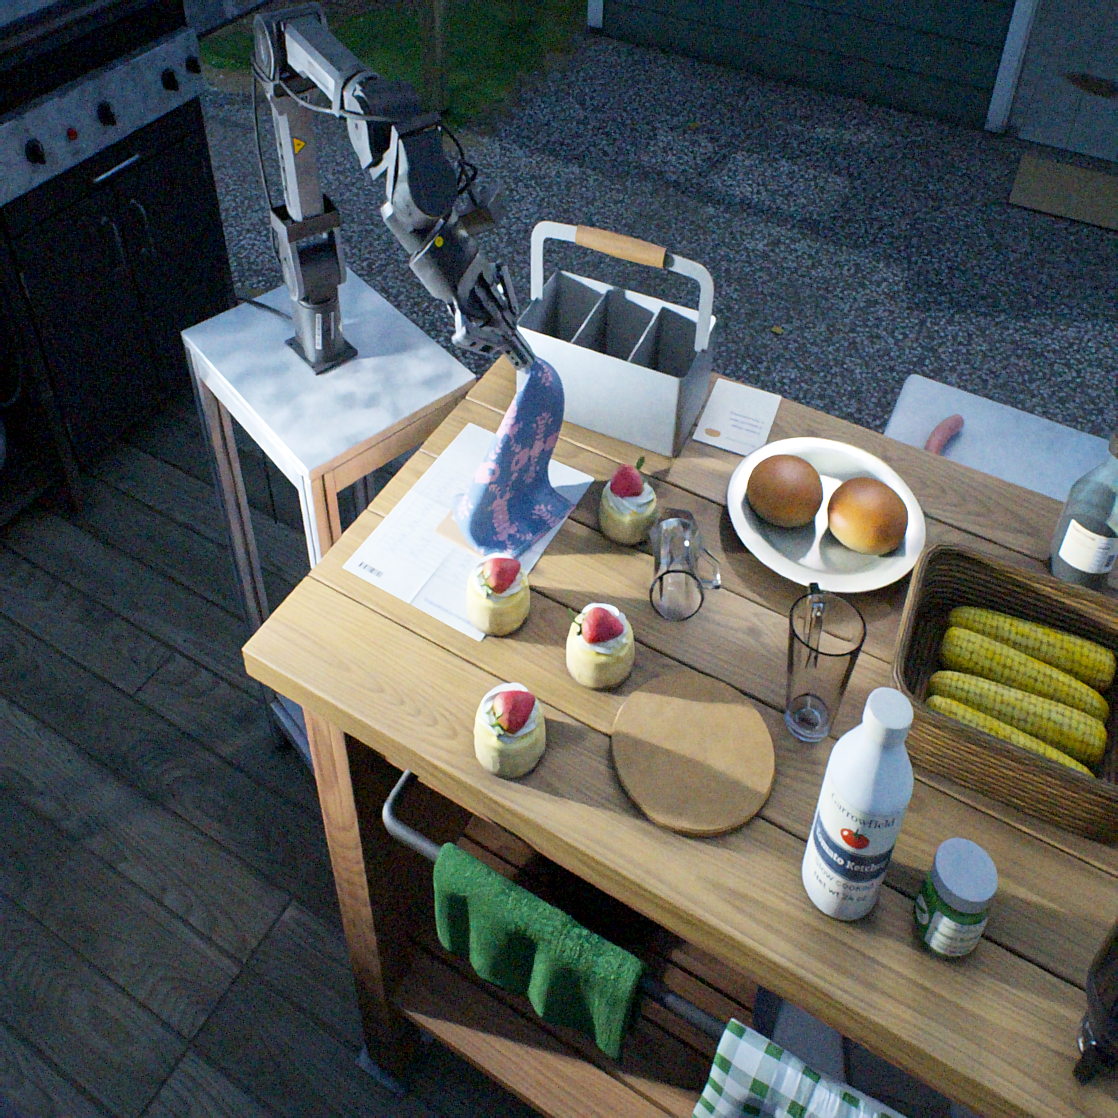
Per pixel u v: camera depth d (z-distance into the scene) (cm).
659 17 478.6
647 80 461.3
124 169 245.9
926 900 90.9
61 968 184.2
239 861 199.2
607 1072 152.1
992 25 409.5
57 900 192.9
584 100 445.4
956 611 116.0
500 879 105.4
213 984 182.6
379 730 108.9
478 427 143.5
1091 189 393.4
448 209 106.6
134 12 237.6
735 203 383.6
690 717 109.1
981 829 101.7
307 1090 170.8
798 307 335.7
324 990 182.2
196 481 273.5
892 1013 89.3
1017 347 321.8
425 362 156.7
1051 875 98.4
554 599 122.0
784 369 312.1
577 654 111.7
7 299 229.6
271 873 197.2
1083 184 396.1
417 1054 174.5
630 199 384.6
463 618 119.5
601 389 138.7
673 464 138.8
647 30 484.5
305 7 127.7
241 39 488.5
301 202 141.9
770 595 122.7
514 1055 152.4
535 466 130.6
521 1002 157.7
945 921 89.5
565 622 119.4
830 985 90.9
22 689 226.1
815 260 356.2
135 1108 168.6
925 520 132.0
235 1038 176.3
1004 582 116.0
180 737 218.1
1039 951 93.3
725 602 121.8
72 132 225.3
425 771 108.0
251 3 269.4
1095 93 456.5
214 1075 172.2
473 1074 172.9
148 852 199.9
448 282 113.4
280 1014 179.2
